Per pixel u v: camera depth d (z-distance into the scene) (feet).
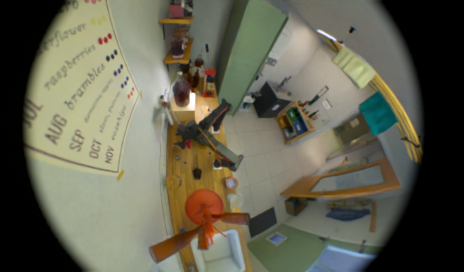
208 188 2.458
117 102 0.712
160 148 2.096
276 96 6.206
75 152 0.219
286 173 6.503
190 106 2.914
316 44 3.945
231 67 3.842
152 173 1.478
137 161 1.069
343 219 1.660
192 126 1.609
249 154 6.567
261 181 5.769
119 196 0.551
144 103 1.385
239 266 1.318
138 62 1.005
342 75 3.244
